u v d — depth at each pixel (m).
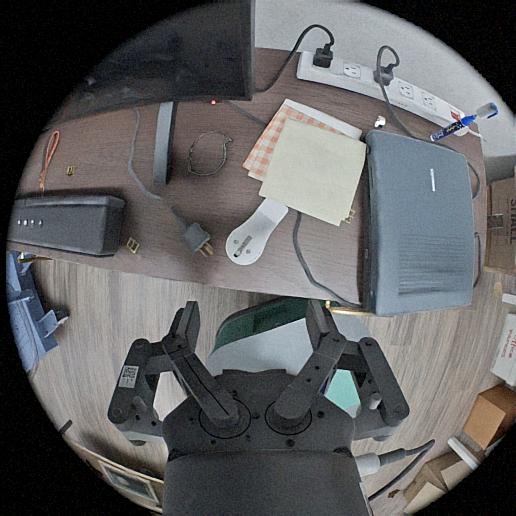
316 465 0.054
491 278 0.990
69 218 0.253
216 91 0.232
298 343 0.607
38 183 0.277
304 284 0.349
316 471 0.052
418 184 0.294
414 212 0.297
